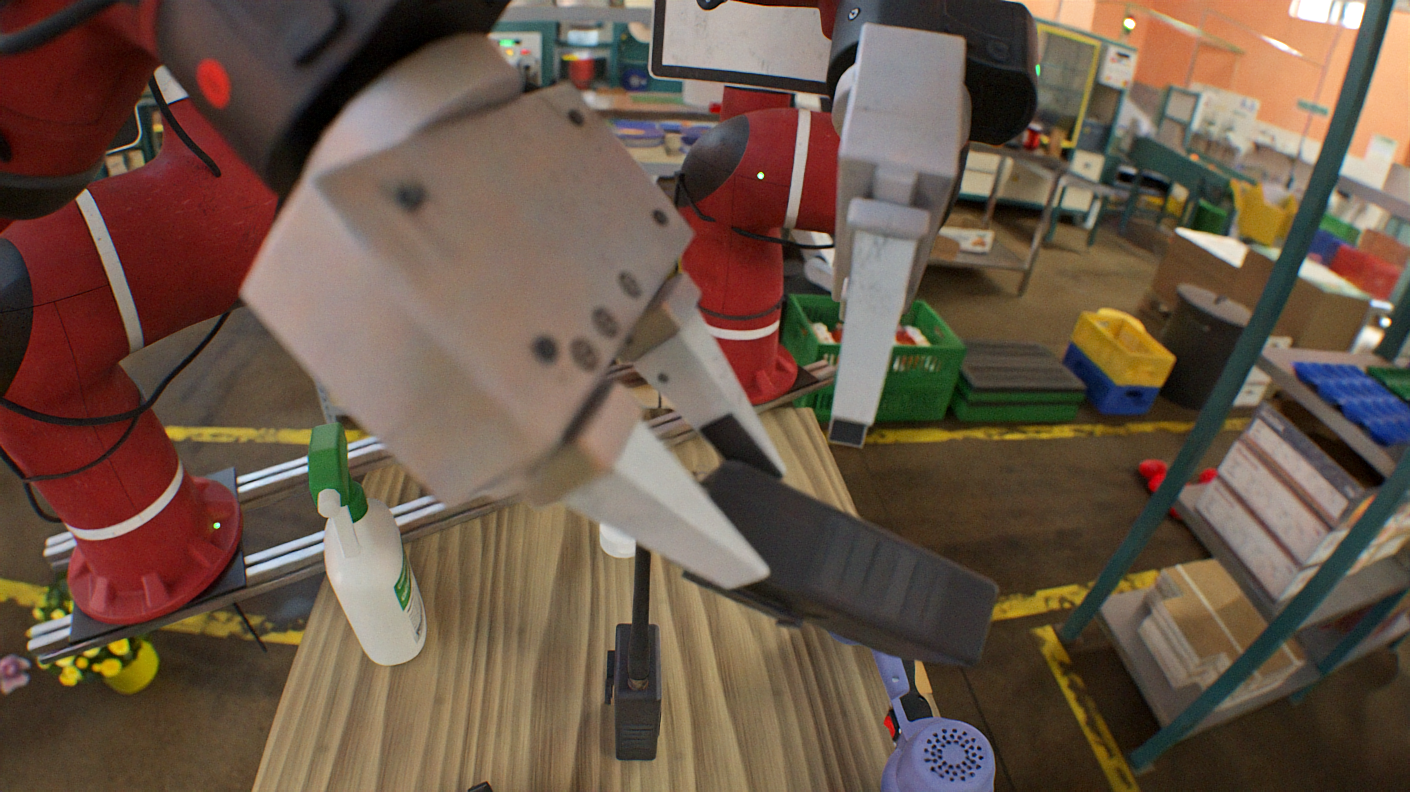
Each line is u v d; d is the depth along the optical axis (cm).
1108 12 746.1
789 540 19.6
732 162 62.3
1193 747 119.9
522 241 14.1
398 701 47.6
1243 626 122.1
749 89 67.5
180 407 207.1
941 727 40.5
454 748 44.9
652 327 19.9
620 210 18.5
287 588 148.0
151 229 34.3
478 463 12.8
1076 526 191.1
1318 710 122.3
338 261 10.7
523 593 59.3
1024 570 174.1
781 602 22.3
